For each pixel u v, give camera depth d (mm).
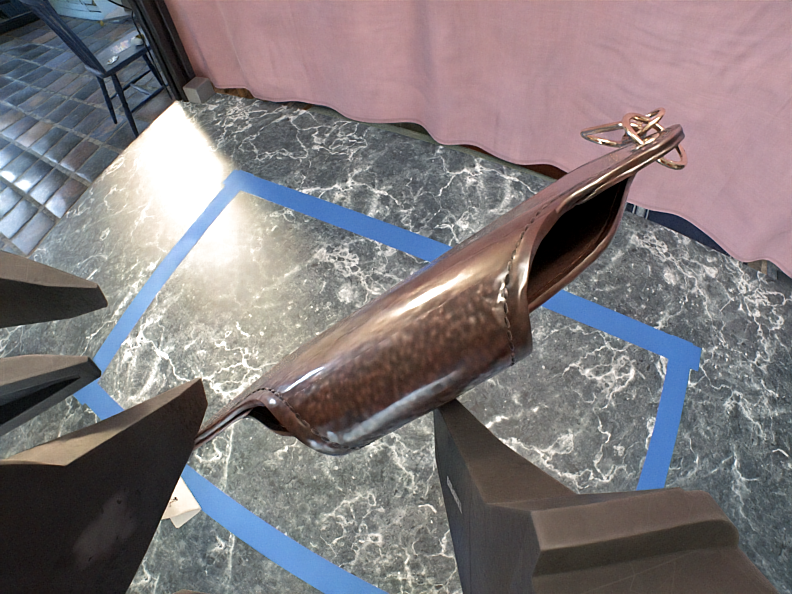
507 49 412
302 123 615
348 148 577
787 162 328
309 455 373
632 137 95
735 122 344
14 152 2181
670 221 1503
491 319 79
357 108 586
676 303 424
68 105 2412
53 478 64
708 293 426
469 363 81
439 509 341
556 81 428
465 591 79
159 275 489
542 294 104
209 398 405
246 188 552
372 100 567
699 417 356
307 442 89
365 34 477
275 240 502
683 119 369
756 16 265
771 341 386
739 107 330
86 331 454
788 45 274
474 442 85
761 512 302
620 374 390
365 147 575
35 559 60
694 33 293
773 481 314
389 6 442
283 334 438
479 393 394
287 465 368
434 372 82
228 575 313
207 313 457
